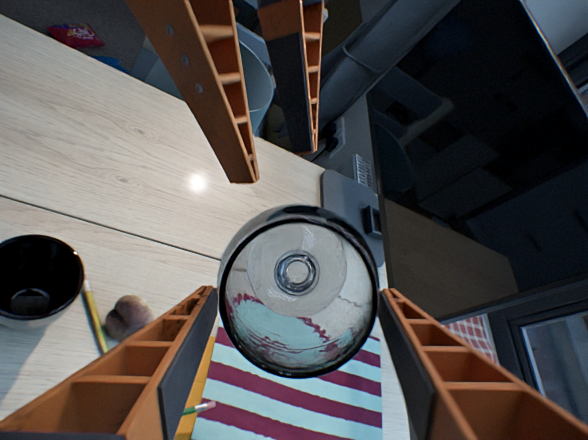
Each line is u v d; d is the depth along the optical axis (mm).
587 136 395
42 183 459
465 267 471
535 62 479
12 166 448
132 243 490
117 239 481
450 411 69
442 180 551
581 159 393
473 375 88
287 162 737
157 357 90
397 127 685
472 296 450
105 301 441
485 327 878
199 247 543
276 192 683
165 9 105
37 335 390
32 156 466
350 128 1359
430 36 688
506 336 850
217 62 126
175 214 545
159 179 556
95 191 492
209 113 124
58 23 1474
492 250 447
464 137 541
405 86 705
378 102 767
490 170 485
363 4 1606
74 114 524
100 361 83
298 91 167
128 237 490
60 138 497
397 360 101
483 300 437
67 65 552
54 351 392
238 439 455
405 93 698
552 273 382
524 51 499
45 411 71
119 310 418
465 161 525
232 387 479
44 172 466
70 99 531
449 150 558
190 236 543
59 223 450
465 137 539
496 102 512
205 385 462
